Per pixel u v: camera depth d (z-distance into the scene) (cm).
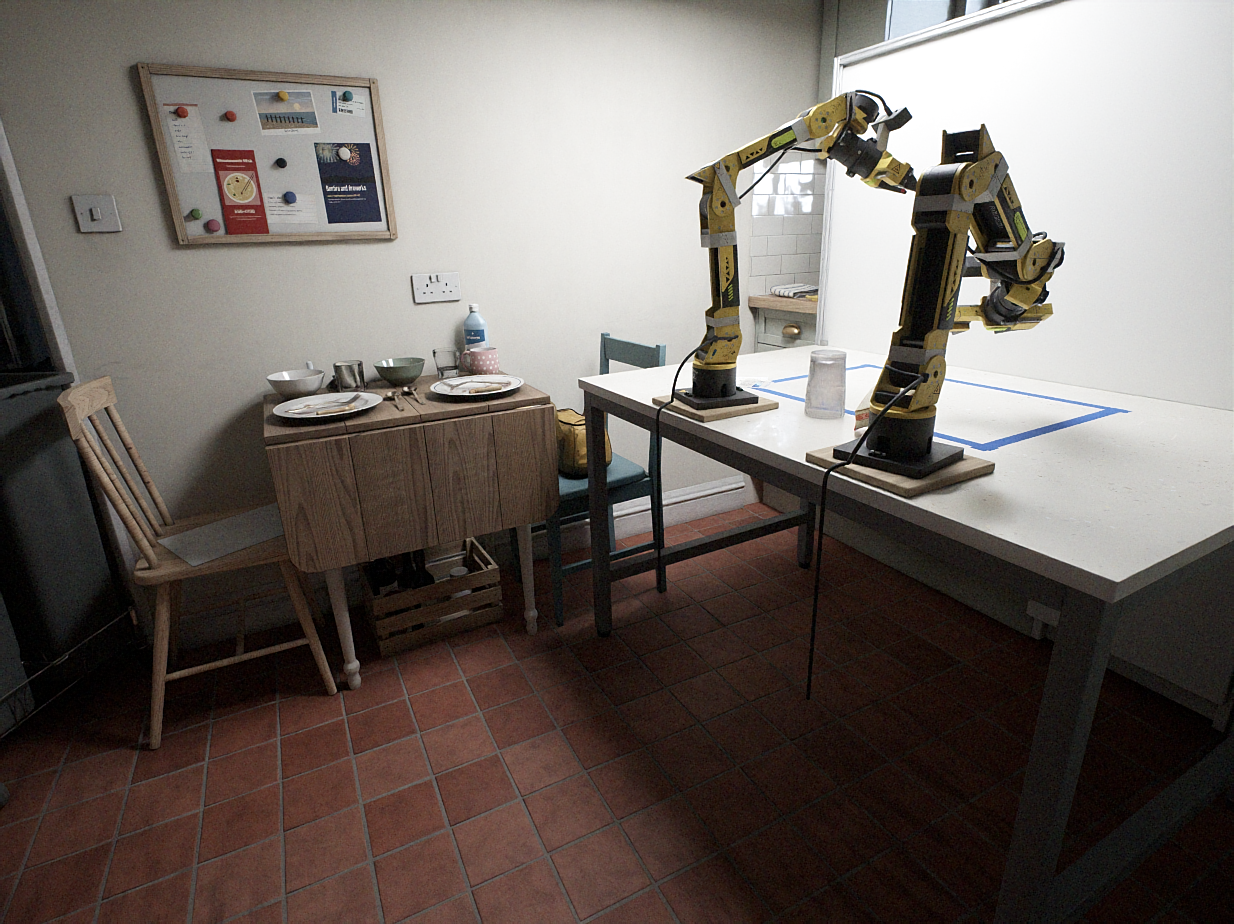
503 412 170.1
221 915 119.3
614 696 172.4
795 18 236.2
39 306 161.8
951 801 137.5
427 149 193.1
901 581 223.4
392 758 154.4
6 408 148.4
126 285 169.6
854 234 194.4
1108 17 131.1
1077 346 147.0
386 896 121.6
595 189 219.7
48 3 149.2
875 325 193.8
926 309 98.5
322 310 192.1
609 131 216.5
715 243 128.2
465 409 167.0
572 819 136.4
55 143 156.1
